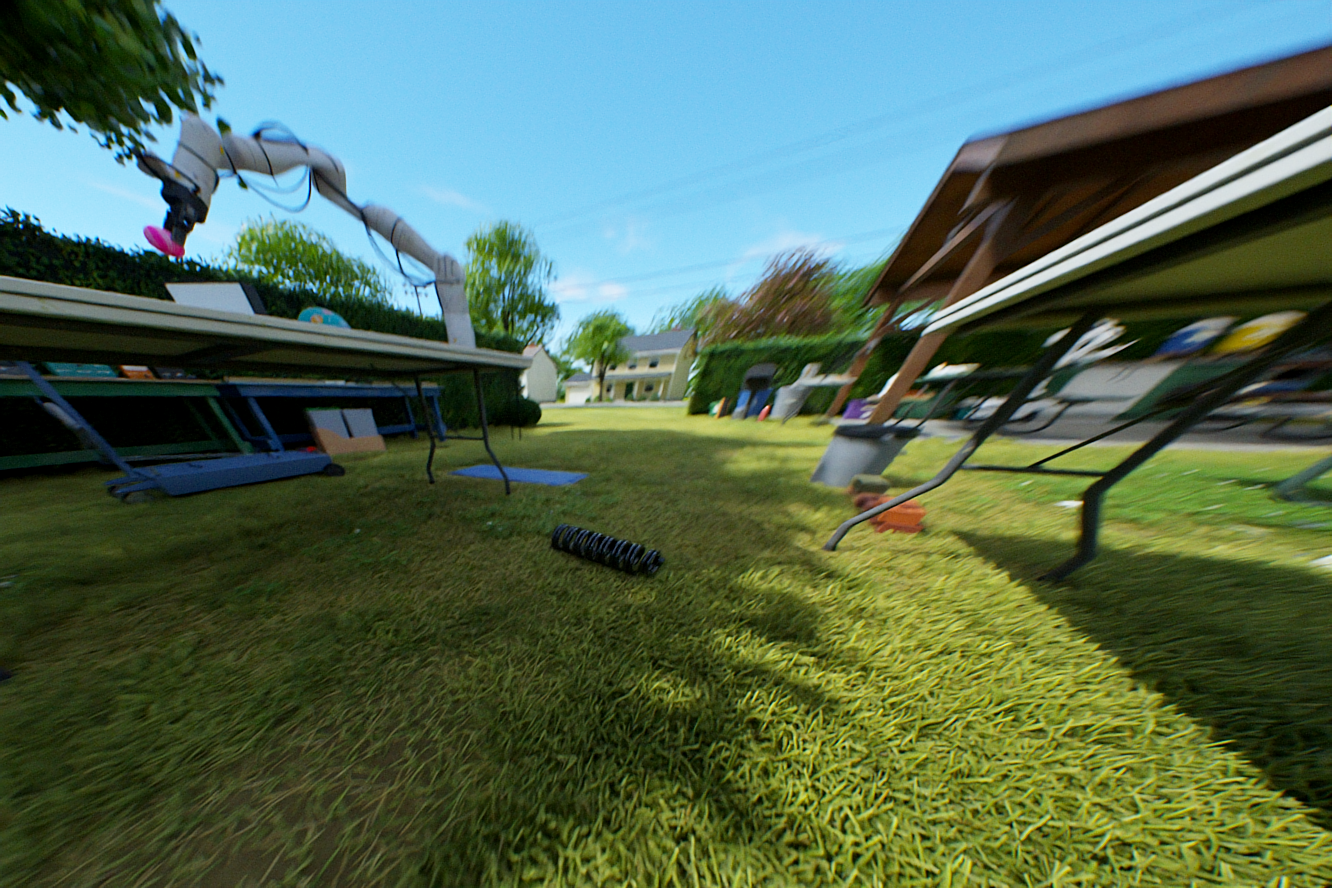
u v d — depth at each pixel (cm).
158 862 33.8
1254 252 36.5
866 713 45.7
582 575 86.4
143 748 44.9
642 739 44.7
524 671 56.7
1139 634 59.6
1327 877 29.1
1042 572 83.7
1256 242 33.9
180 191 74.1
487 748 42.8
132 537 109.1
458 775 41.1
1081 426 403.9
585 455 259.2
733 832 32.8
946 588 74.7
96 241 192.9
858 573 83.6
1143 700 43.7
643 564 79.3
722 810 37.1
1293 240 33.6
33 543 103.5
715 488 159.2
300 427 314.6
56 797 36.9
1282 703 46.1
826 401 622.6
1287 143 20.7
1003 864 29.7
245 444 234.3
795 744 40.0
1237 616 62.7
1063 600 69.0
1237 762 37.4
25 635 68.0
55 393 130.9
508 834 33.8
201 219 78.7
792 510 130.2
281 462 183.0
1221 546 86.8
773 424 483.7
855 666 52.2
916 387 555.0
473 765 42.0
